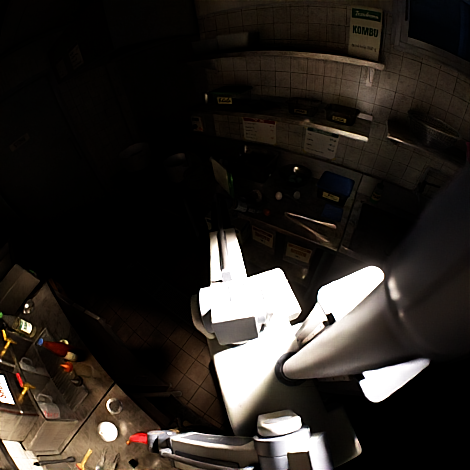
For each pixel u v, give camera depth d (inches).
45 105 51.89
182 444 12.67
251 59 39.78
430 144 24.90
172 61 49.11
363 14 16.63
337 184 46.64
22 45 24.64
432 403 31.60
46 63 40.14
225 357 19.00
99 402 24.17
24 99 42.78
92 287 74.45
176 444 12.97
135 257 82.70
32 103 46.62
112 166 89.21
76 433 19.70
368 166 44.59
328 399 44.82
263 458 8.71
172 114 66.68
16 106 41.26
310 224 44.57
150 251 84.06
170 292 71.25
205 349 57.89
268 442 9.19
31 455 10.11
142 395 31.29
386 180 44.00
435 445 19.36
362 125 34.26
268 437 9.91
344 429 12.99
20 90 39.29
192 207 69.81
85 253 86.88
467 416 16.88
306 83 38.36
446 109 24.05
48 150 61.97
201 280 73.49
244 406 15.76
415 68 22.83
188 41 41.82
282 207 48.68
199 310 15.89
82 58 30.92
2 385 12.99
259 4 27.81
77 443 18.16
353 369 4.64
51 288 39.85
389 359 3.07
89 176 84.68
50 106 53.97
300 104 35.41
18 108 42.43
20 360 26.59
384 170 42.61
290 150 54.48
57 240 80.08
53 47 30.81
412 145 26.52
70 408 21.86
